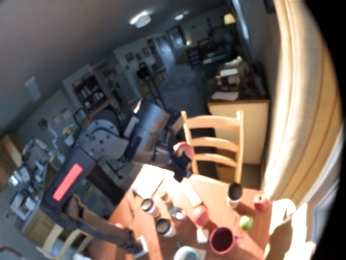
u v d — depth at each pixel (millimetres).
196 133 1939
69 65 2284
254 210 311
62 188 198
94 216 303
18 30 393
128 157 220
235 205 352
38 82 1583
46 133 3027
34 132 2703
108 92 6072
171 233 391
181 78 4602
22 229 663
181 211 443
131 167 2149
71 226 224
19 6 228
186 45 6358
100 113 202
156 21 3317
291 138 108
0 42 278
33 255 569
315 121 59
